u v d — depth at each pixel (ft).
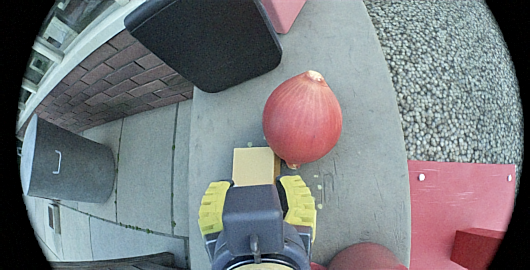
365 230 0.650
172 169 3.141
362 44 0.811
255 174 0.720
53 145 2.240
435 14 2.192
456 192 1.667
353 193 0.694
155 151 3.326
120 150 3.635
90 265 1.448
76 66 2.005
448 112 1.917
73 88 2.464
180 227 2.869
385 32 2.361
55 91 2.393
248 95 0.898
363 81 0.775
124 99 3.088
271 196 0.302
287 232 0.352
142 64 2.306
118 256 3.107
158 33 0.548
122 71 2.362
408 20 2.301
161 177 3.167
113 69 2.287
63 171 2.386
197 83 0.833
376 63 0.775
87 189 2.913
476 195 1.560
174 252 2.799
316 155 0.620
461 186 1.659
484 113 1.735
